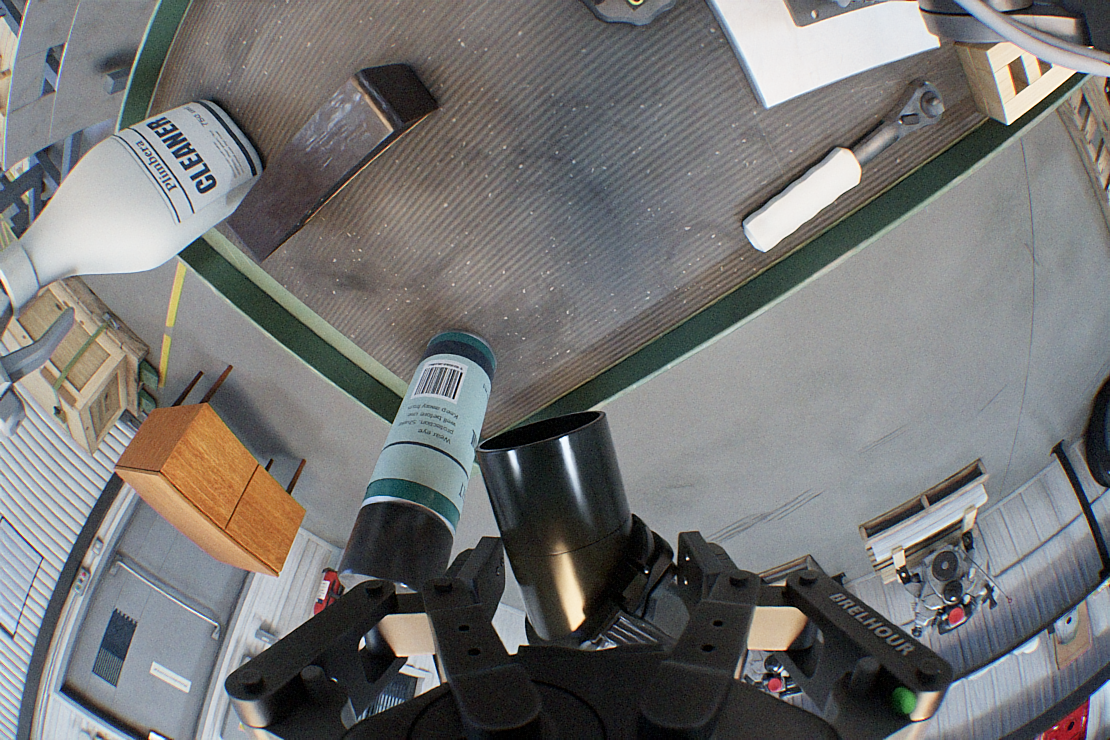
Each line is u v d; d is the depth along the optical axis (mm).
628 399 1590
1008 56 101
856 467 1784
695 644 65
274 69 214
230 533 1408
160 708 1328
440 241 304
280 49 204
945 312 1149
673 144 242
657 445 1754
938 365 1312
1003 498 2042
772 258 285
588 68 216
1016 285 982
